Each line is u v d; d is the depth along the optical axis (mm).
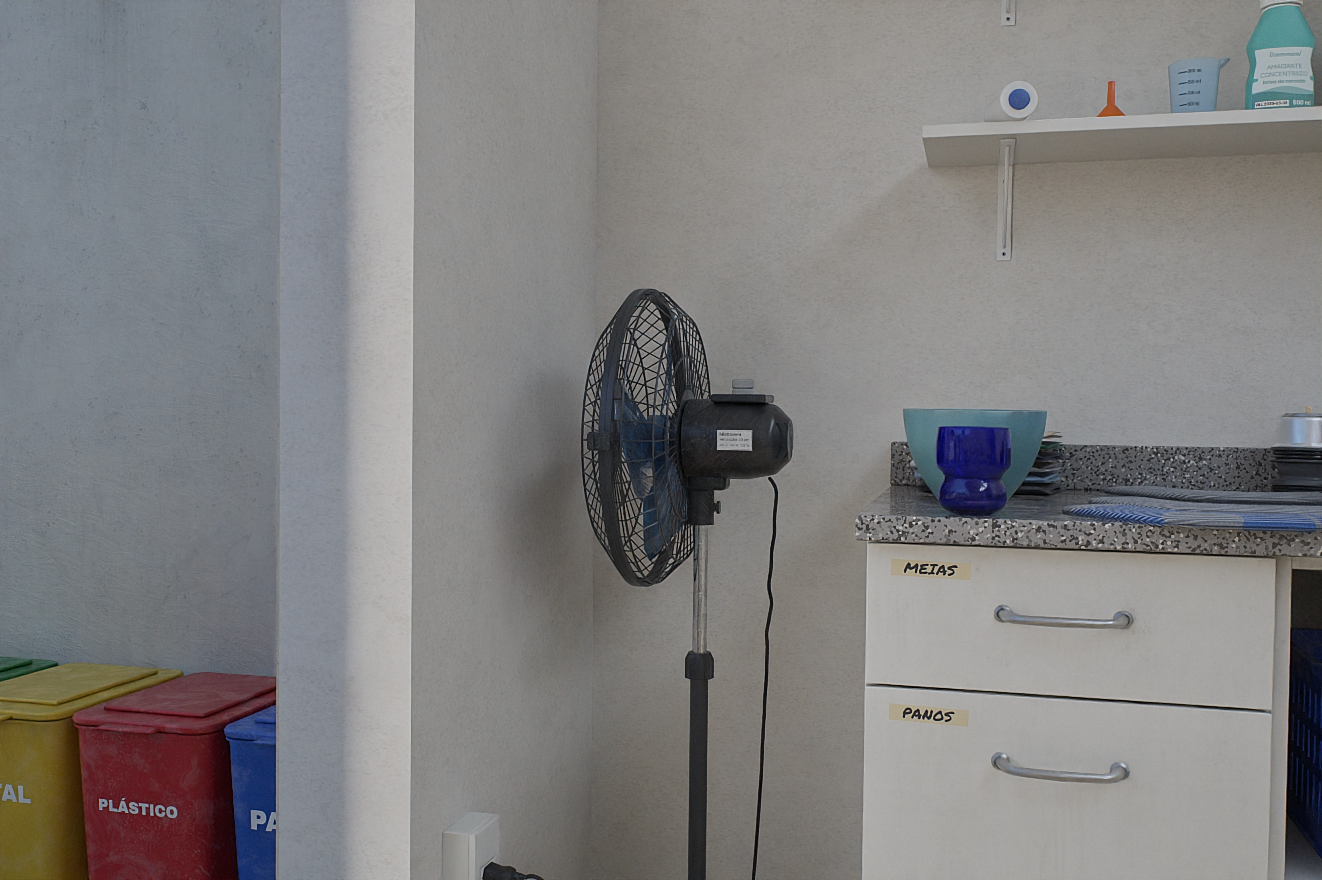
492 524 1665
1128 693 1342
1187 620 1325
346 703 1454
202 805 1906
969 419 1493
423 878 1473
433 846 1499
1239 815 1316
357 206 1436
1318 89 1803
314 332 1454
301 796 1472
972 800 1388
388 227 1426
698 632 1763
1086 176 1888
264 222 2256
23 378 2400
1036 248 1909
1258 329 1831
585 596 2069
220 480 2292
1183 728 1329
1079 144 1768
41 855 1981
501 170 1675
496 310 1666
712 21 2033
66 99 2360
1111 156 1849
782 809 2032
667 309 1854
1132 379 1878
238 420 2279
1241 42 1828
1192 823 1329
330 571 1455
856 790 2000
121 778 1930
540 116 1819
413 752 1441
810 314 2002
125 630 2353
